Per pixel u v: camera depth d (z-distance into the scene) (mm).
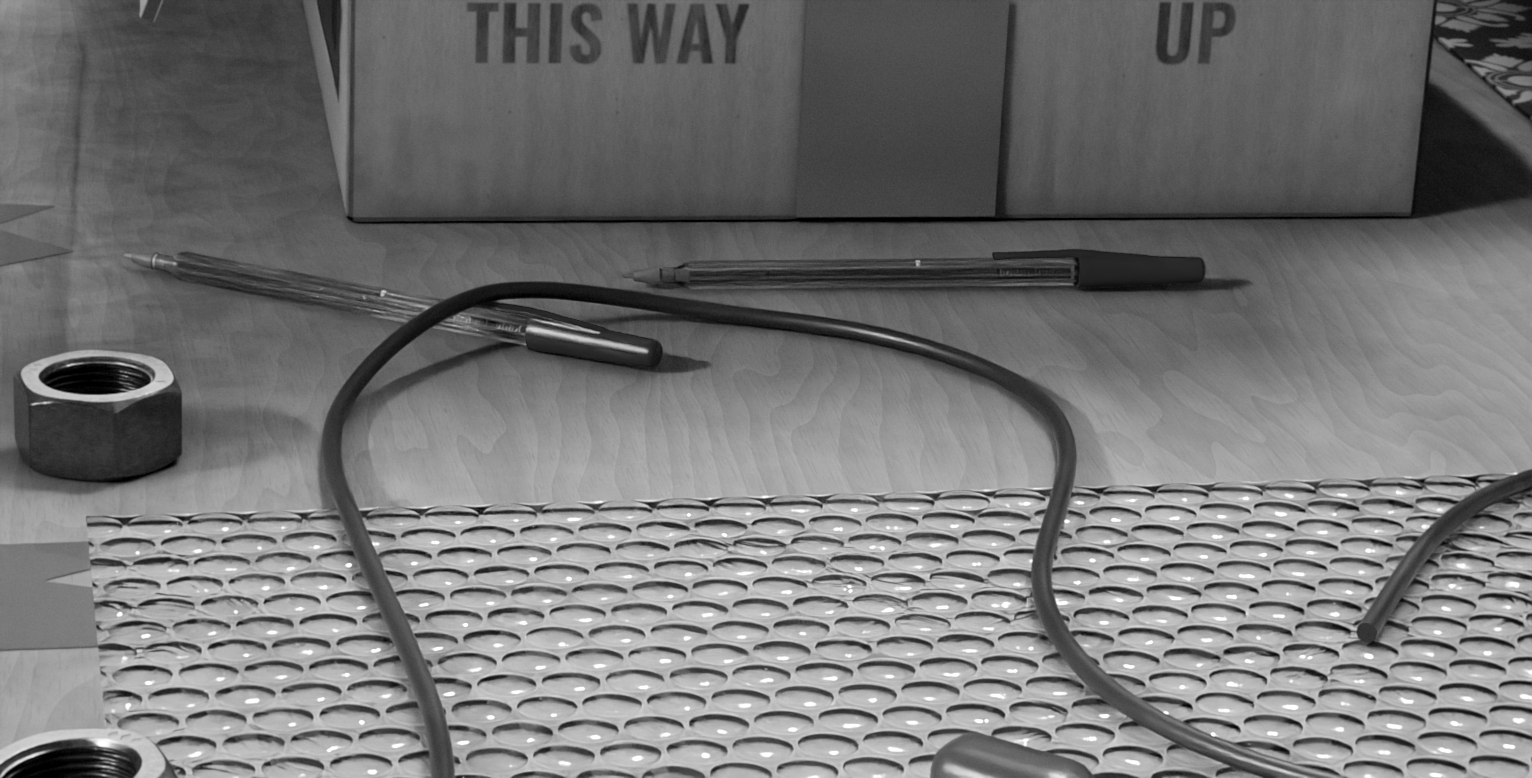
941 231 923
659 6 900
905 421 800
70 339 823
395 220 908
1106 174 932
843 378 823
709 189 917
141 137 966
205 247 886
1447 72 1084
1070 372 833
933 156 922
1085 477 774
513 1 894
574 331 822
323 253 886
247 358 817
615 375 818
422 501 746
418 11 891
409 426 784
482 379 812
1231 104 932
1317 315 877
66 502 737
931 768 616
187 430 776
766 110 913
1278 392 827
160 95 1003
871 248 908
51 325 831
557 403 800
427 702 644
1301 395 826
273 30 1069
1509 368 848
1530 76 1079
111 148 956
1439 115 1041
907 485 765
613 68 903
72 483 746
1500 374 844
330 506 741
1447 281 905
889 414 803
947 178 925
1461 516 748
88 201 915
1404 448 798
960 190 926
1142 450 790
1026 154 927
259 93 1009
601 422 791
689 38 904
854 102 915
